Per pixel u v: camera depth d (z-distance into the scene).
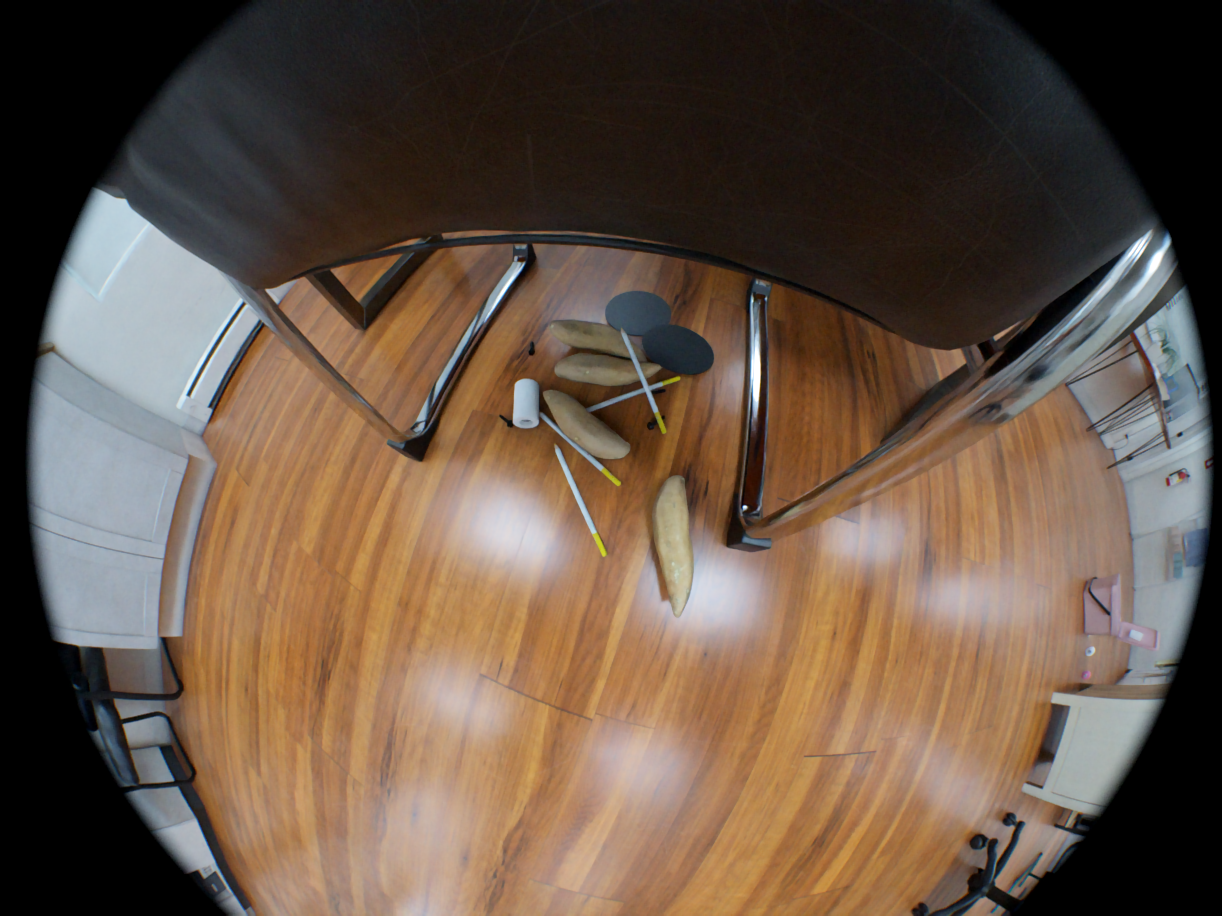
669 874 0.213
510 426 0.471
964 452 0.455
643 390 0.490
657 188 0.055
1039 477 0.419
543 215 0.075
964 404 0.083
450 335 0.559
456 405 0.498
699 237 0.071
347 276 0.719
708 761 0.301
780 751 0.297
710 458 0.458
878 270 0.054
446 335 0.560
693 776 0.293
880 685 0.315
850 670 0.333
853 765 0.266
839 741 0.289
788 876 0.179
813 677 0.337
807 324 0.562
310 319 0.653
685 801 0.276
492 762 0.299
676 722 0.327
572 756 0.309
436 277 0.643
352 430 0.489
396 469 0.458
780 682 0.339
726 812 0.262
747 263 0.080
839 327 0.565
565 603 0.390
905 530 0.405
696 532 0.421
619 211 0.067
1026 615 0.291
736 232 0.063
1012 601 0.315
